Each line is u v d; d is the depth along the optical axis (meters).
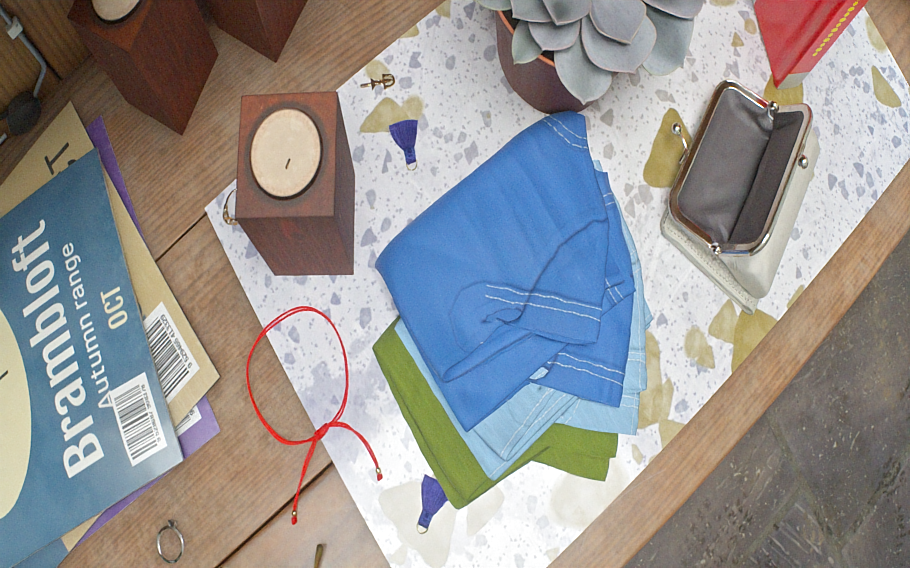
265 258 0.470
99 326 0.483
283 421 0.500
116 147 0.523
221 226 0.514
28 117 0.508
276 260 0.475
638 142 0.537
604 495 0.499
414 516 0.492
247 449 0.496
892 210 0.544
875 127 0.551
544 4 0.426
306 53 0.539
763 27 0.545
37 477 0.461
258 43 0.521
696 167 0.514
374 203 0.521
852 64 0.558
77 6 0.415
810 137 0.488
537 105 0.525
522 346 0.490
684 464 0.508
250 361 0.505
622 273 0.505
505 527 0.494
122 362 0.482
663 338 0.517
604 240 0.501
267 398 0.502
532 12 0.420
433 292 0.488
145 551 0.482
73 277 0.485
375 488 0.494
